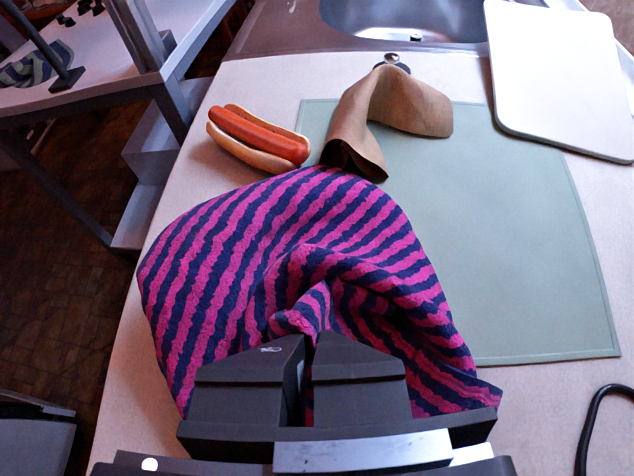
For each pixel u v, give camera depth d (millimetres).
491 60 362
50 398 1084
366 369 92
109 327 1215
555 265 257
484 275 263
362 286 208
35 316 1278
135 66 512
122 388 253
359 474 68
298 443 73
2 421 719
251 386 92
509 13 389
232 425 78
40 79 577
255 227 245
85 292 1307
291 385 109
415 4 677
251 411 85
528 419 205
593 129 312
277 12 552
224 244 233
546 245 268
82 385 1104
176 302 215
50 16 1306
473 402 176
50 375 1133
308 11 539
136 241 1110
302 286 207
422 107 324
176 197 346
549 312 239
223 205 254
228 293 224
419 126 335
